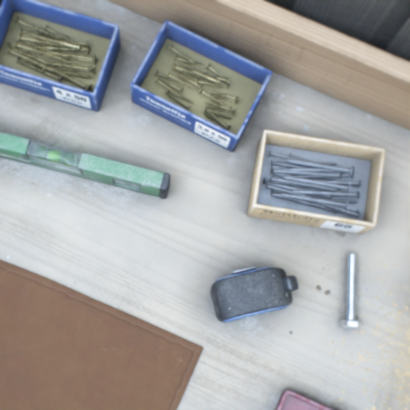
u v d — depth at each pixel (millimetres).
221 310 702
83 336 758
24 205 779
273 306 697
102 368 753
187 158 786
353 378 753
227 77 781
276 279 704
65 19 774
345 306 764
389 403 750
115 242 773
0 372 752
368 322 761
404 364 755
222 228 775
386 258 771
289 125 791
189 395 751
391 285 767
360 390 752
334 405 749
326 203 745
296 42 716
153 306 763
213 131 752
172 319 762
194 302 764
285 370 754
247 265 770
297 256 771
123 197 780
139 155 786
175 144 788
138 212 778
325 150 763
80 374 752
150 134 790
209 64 776
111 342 757
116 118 792
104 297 765
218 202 779
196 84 774
